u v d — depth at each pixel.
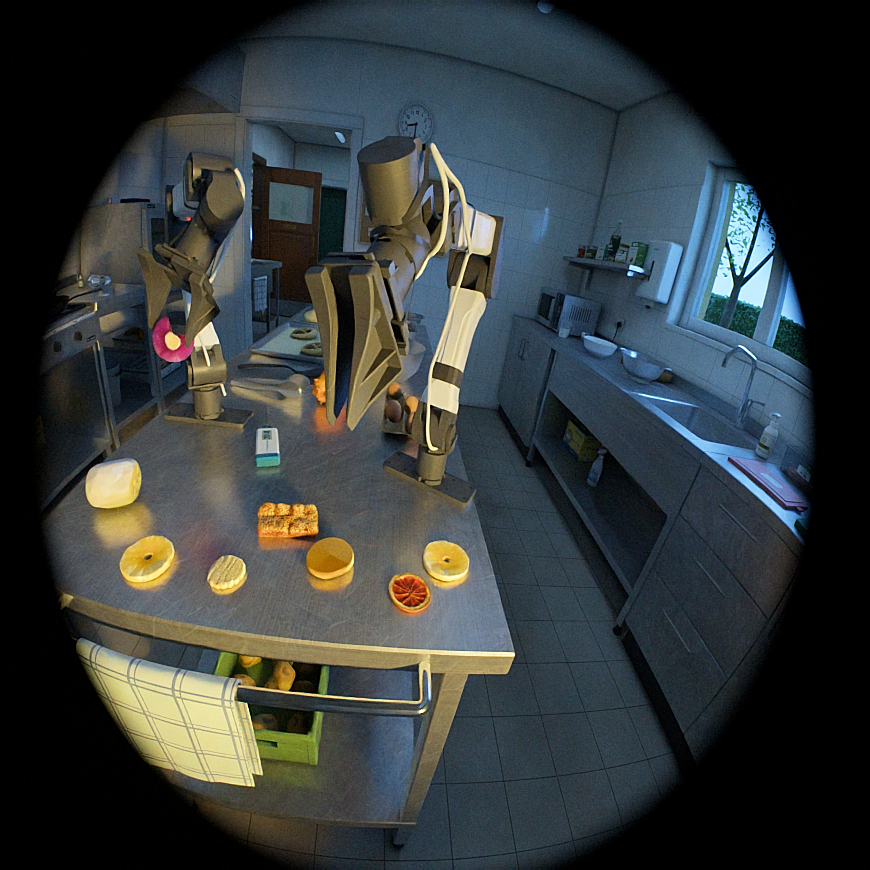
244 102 2.582
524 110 2.751
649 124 2.344
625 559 1.682
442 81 2.639
